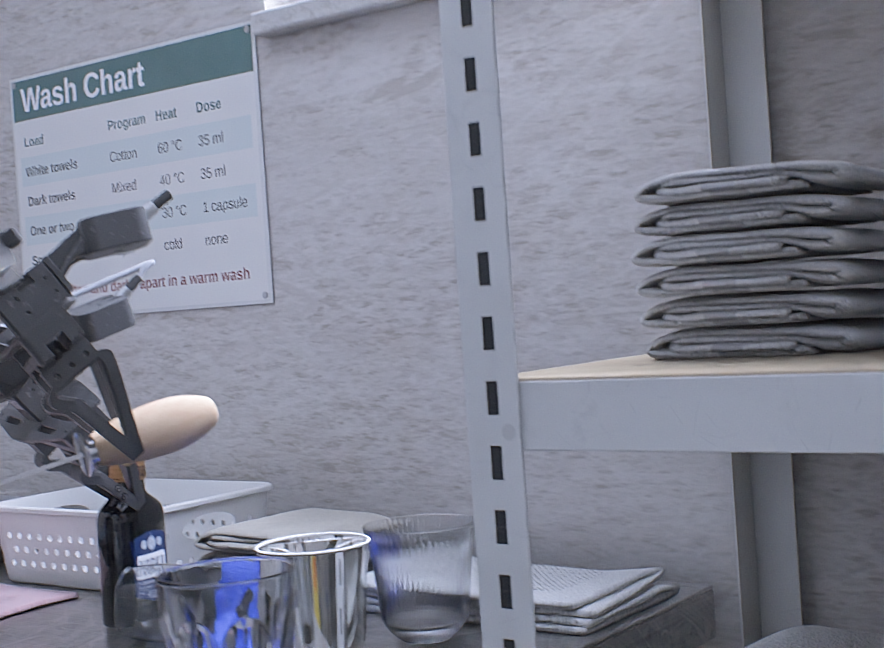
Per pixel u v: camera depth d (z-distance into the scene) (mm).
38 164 1699
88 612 1221
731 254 845
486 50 793
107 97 1616
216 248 1519
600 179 1229
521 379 795
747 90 1119
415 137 1351
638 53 1201
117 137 1609
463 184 807
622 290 1221
